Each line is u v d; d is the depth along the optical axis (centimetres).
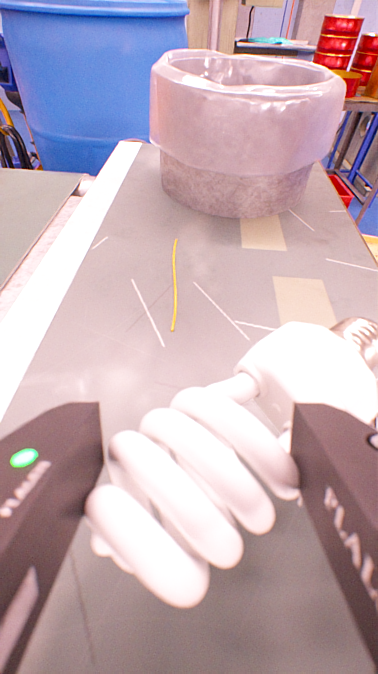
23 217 34.3
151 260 29.1
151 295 25.9
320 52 130.6
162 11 66.7
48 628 12.4
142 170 43.1
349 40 124.7
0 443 7.5
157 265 28.7
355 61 139.9
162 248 30.5
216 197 33.7
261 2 150.9
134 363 21.2
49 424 8.3
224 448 8.5
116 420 18.4
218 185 32.6
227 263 29.3
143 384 20.1
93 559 13.9
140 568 6.9
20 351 21.5
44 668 11.7
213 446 8.4
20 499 5.8
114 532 7.1
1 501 5.7
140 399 19.4
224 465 8.1
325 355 11.4
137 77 71.7
